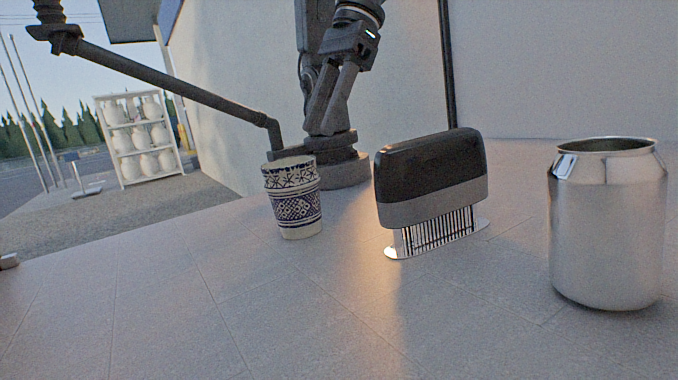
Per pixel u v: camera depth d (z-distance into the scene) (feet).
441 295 0.956
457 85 3.201
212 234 1.768
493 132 3.011
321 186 2.233
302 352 0.829
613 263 0.735
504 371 0.684
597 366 0.660
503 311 0.852
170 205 15.310
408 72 4.390
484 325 0.816
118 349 0.960
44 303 1.315
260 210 2.043
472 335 0.791
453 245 1.226
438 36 3.847
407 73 4.409
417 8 3.999
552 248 0.845
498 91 2.872
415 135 4.580
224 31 10.748
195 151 36.857
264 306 1.048
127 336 1.013
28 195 26.329
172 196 17.130
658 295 0.762
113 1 29.302
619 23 2.094
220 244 1.612
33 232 14.638
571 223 0.769
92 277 1.483
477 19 2.864
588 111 2.355
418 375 0.708
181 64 19.446
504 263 1.060
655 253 0.726
